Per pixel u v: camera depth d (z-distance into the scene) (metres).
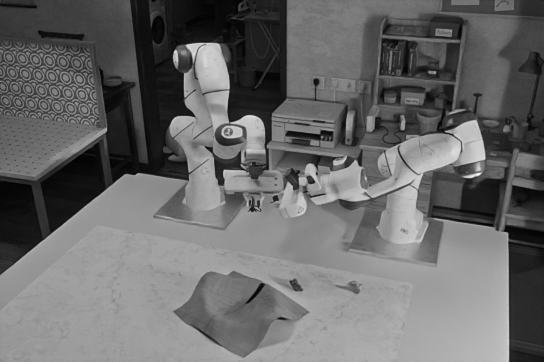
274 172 2.074
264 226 2.523
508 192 3.392
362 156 3.650
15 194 4.705
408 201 2.298
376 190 2.004
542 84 3.727
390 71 3.796
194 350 1.877
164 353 1.867
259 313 1.983
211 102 2.202
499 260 2.285
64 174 5.004
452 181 4.136
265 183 2.065
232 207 2.636
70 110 4.038
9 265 3.858
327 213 2.611
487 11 3.644
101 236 2.468
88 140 3.823
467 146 1.919
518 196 3.572
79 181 4.888
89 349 1.887
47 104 4.074
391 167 2.179
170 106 6.407
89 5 4.509
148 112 4.753
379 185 2.014
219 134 2.080
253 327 1.902
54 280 2.207
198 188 2.581
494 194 4.131
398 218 2.332
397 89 4.017
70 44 3.783
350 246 2.354
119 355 1.862
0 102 4.190
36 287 2.171
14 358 1.856
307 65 4.163
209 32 9.279
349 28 3.960
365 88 4.093
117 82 4.528
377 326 1.965
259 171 2.001
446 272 2.222
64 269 2.267
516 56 3.706
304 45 4.108
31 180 3.405
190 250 2.370
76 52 3.826
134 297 2.113
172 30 9.163
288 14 4.051
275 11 6.823
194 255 2.339
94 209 2.666
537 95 3.764
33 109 4.129
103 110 3.944
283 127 3.945
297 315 2.013
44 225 3.529
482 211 4.212
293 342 1.904
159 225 2.540
